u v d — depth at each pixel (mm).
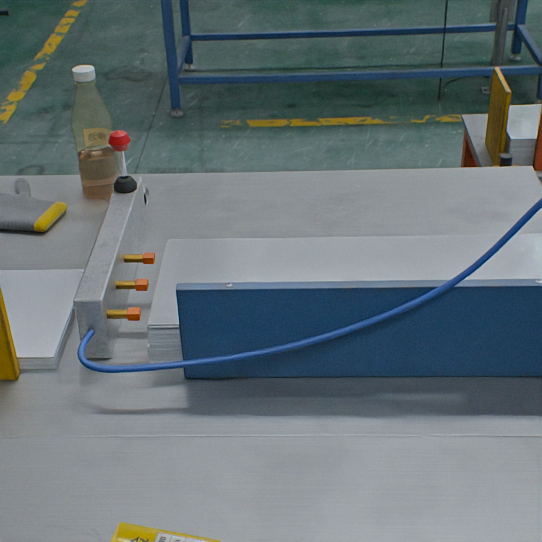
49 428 1025
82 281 1115
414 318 1030
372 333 1044
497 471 904
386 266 1163
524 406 1028
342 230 1376
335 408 1035
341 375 1079
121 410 1046
